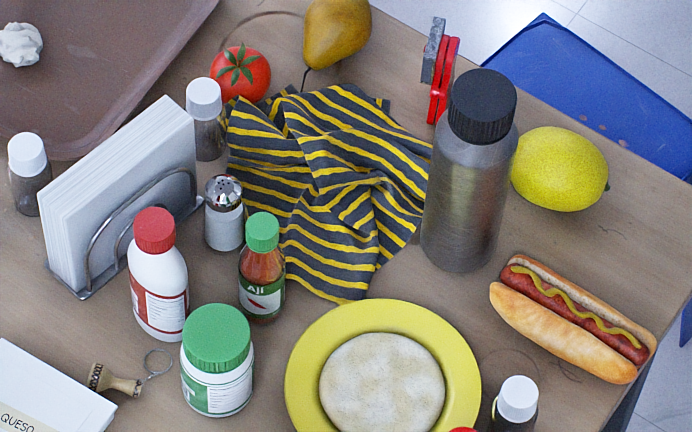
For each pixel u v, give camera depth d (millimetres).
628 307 1685
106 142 1602
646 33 2784
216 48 1818
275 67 1809
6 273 1677
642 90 2174
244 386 1578
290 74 1806
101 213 1600
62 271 1653
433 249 1677
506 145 1548
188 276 1683
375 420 1593
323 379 1612
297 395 1604
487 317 1673
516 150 1569
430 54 1703
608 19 2795
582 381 1643
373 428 1589
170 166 1642
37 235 1699
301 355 1624
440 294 1683
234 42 1823
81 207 1567
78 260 1625
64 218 1560
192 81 1688
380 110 1773
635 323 1631
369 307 1651
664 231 1729
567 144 1690
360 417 1593
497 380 1640
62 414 1555
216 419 1609
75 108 1770
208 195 1633
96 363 1609
